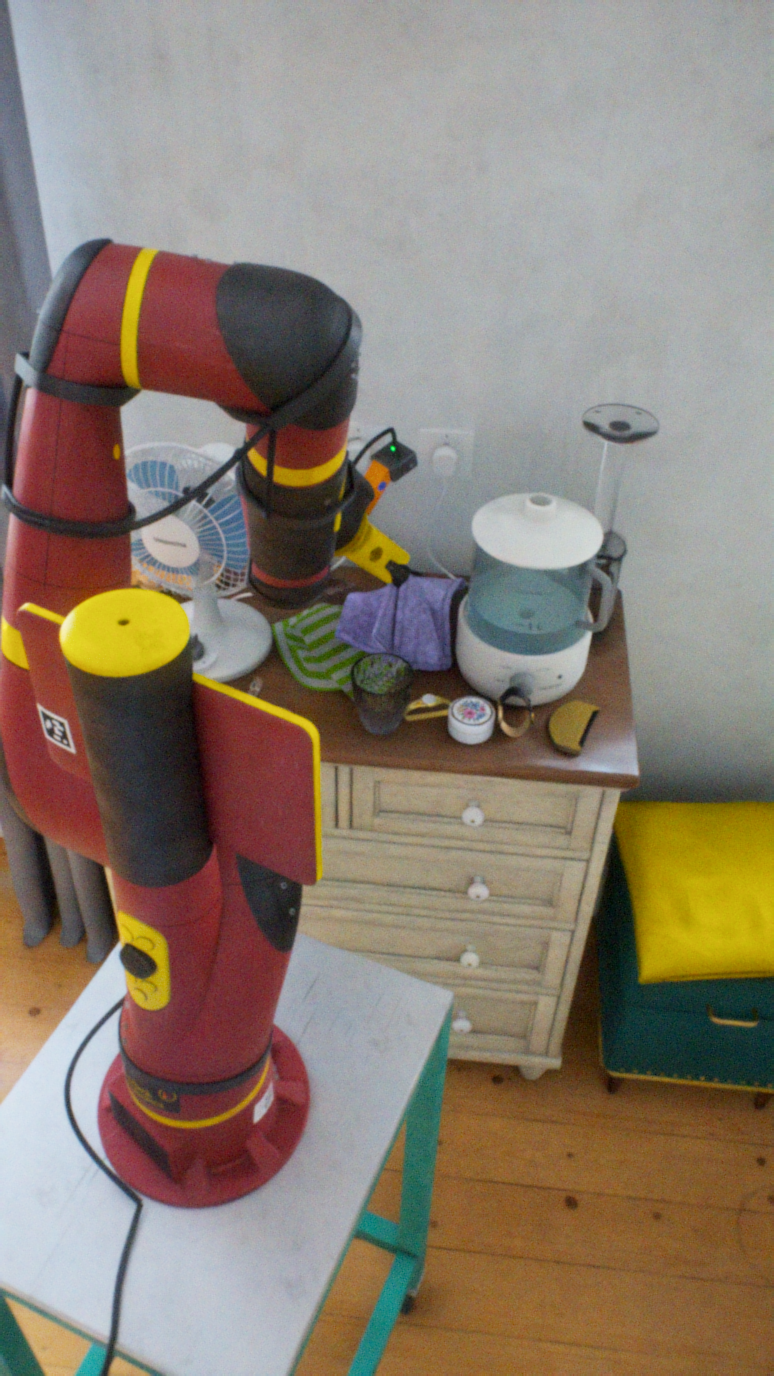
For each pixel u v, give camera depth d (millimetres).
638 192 1398
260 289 815
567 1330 1733
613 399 1583
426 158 1398
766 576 1750
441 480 1668
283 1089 1106
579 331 1523
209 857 851
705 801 2090
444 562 1797
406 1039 1176
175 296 814
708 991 1752
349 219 1457
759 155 1356
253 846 822
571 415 1606
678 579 1771
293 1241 1022
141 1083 988
